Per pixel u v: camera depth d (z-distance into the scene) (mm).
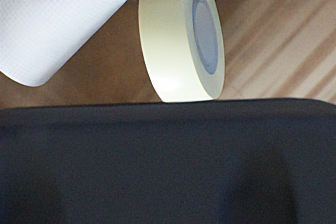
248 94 355
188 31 301
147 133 53
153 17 304
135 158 53
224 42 352
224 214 54
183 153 53
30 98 388
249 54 350
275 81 350
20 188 55
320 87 345
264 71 350
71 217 53
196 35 312
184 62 302
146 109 69
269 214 55
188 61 302
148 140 53
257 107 67
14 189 55
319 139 52
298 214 53
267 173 54
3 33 332
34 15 326
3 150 53
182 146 53
